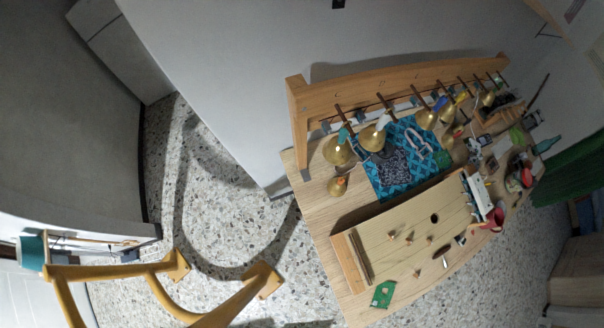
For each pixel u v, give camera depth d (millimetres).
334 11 273
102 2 560
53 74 489
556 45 439
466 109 765
